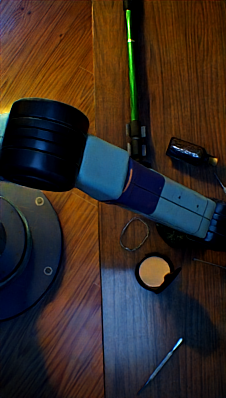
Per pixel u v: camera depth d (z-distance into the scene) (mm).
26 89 2171
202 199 1020
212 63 1401
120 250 1313
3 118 846
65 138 797
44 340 1997
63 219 2078
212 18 1425
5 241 1909
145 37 1413
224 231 1065
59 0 2244
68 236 2066
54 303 2021
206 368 1263
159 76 1393
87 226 2074
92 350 1991
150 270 1297
